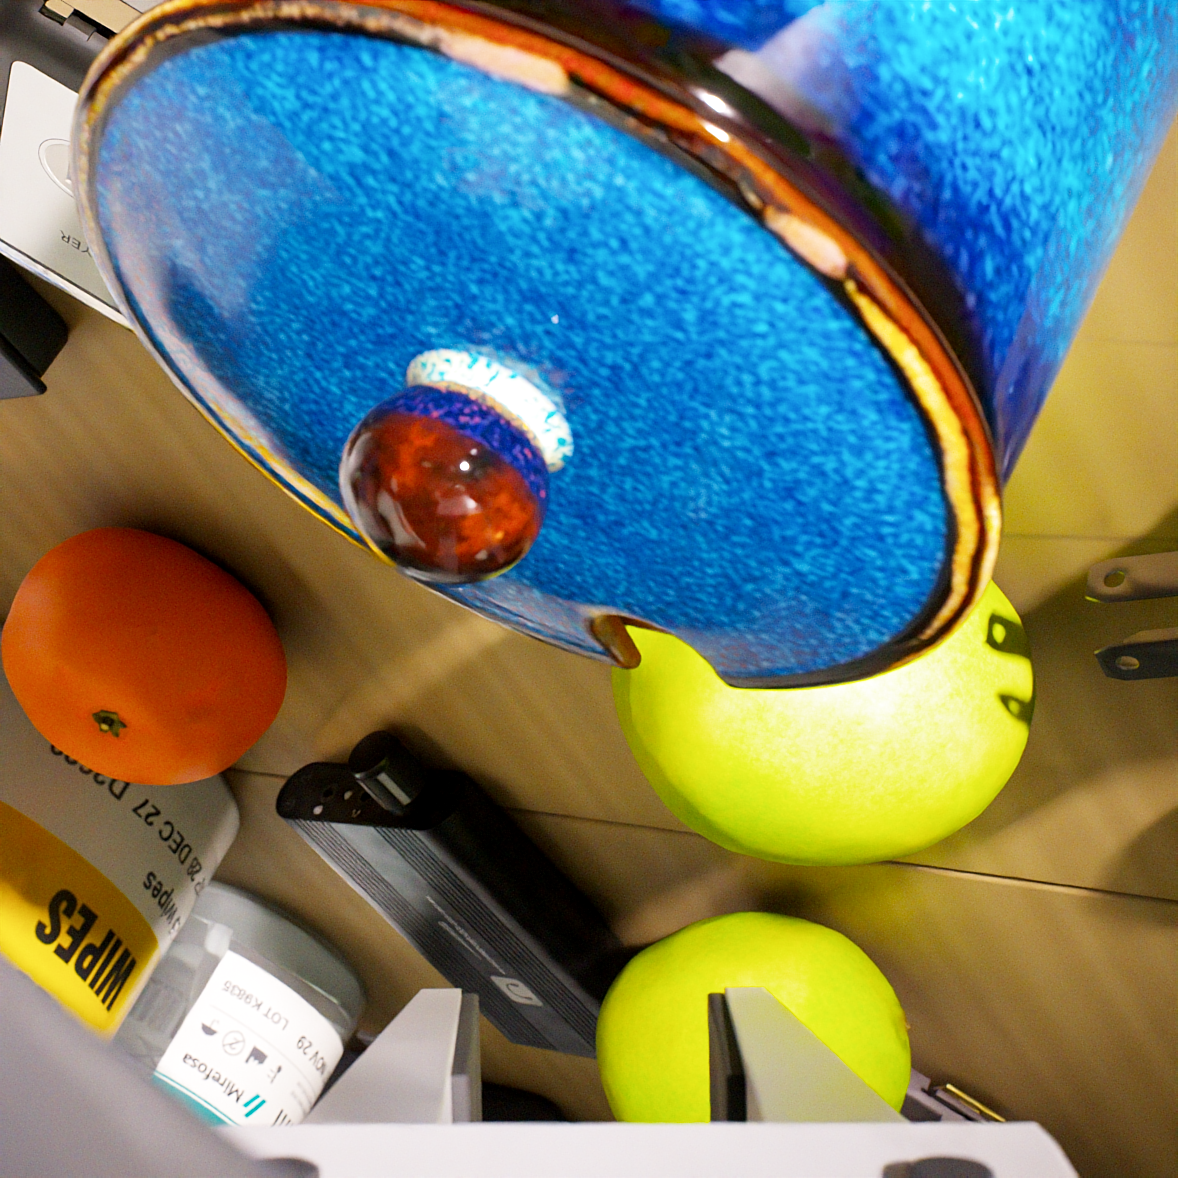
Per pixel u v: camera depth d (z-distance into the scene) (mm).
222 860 765
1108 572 369
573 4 214
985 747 400
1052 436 397
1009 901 528
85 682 575
